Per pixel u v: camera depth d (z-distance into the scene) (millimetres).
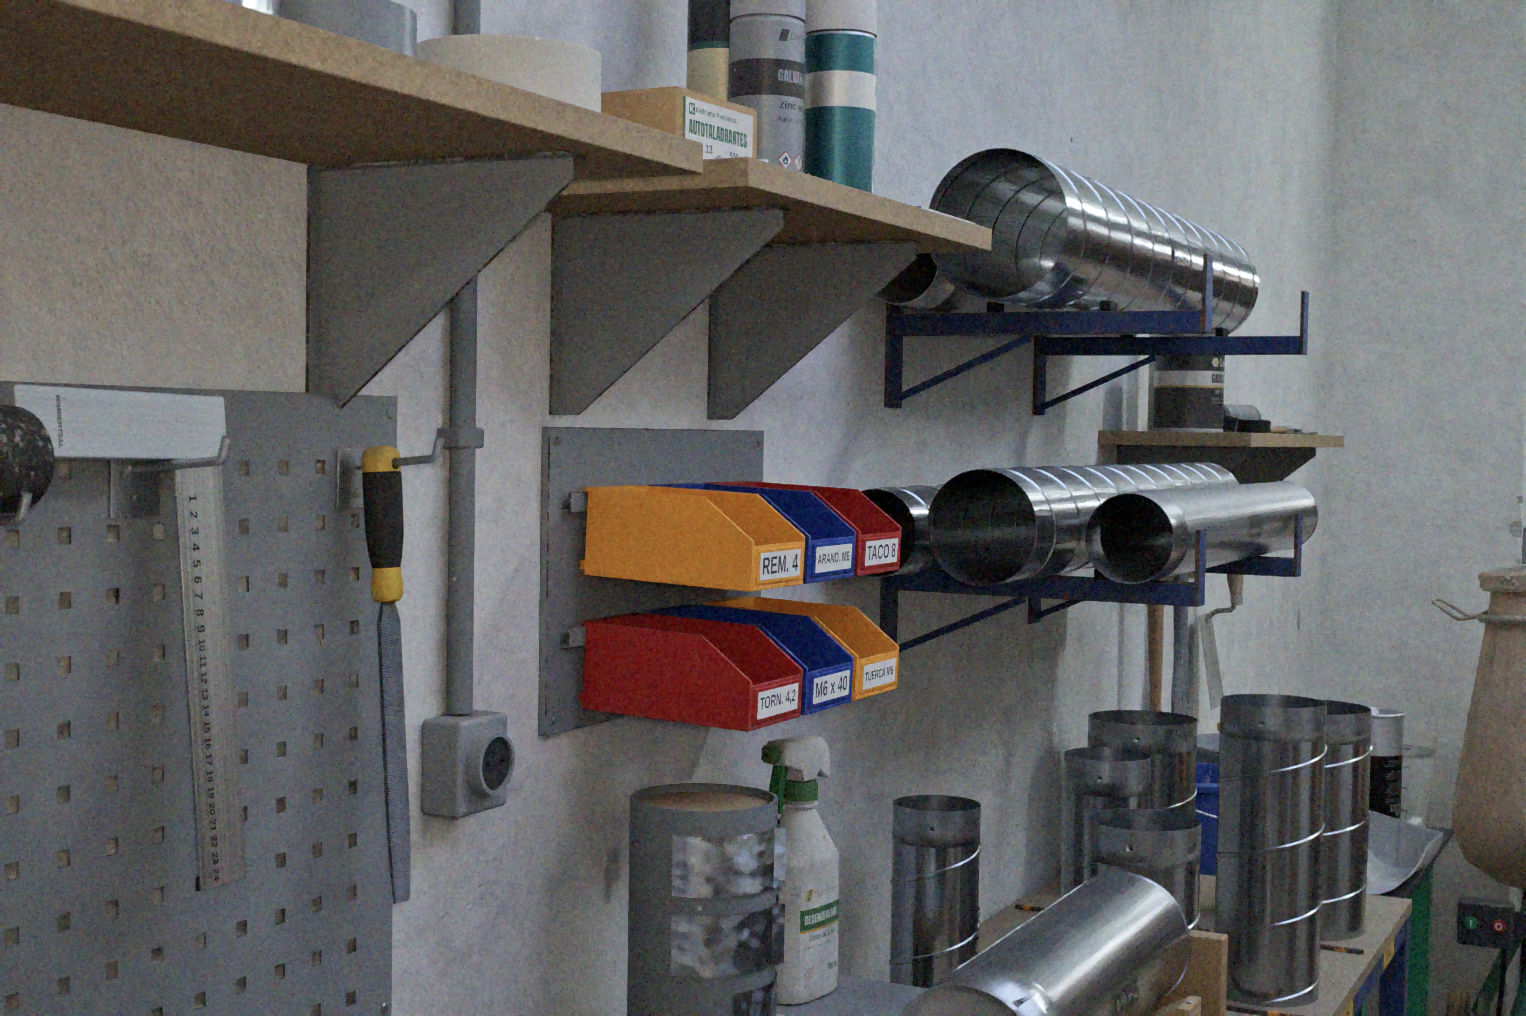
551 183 1254
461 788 1455
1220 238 2663
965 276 2103
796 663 1670
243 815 1294
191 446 1169
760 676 1674
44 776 1113
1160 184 3305
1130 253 2184
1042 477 2071
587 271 1606
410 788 1459
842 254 1807
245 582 1288
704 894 1556
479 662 1535
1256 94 3941
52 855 1120
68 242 1142
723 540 1577
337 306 1336
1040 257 2381
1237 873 2248
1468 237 4577
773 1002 1605
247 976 1273
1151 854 1997
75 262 1147
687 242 1563
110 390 1113
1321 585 4753
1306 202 4437
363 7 1110
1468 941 3667
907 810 2098
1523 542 4570
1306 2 4363
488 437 1536
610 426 1703
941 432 2421
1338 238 4712
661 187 1437
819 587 2109
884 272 1788
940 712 2450
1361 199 4685
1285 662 4395
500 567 1557
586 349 1609
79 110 1111
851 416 2171
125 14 857
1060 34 2793
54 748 1119
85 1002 1147
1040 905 2697
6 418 999
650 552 1608
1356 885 2546
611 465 1691
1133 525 2244
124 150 1179
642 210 1570
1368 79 4670
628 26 1708
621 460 1706
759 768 1991
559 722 1629
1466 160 4574
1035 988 1443
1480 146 4560
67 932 1132
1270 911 2229
